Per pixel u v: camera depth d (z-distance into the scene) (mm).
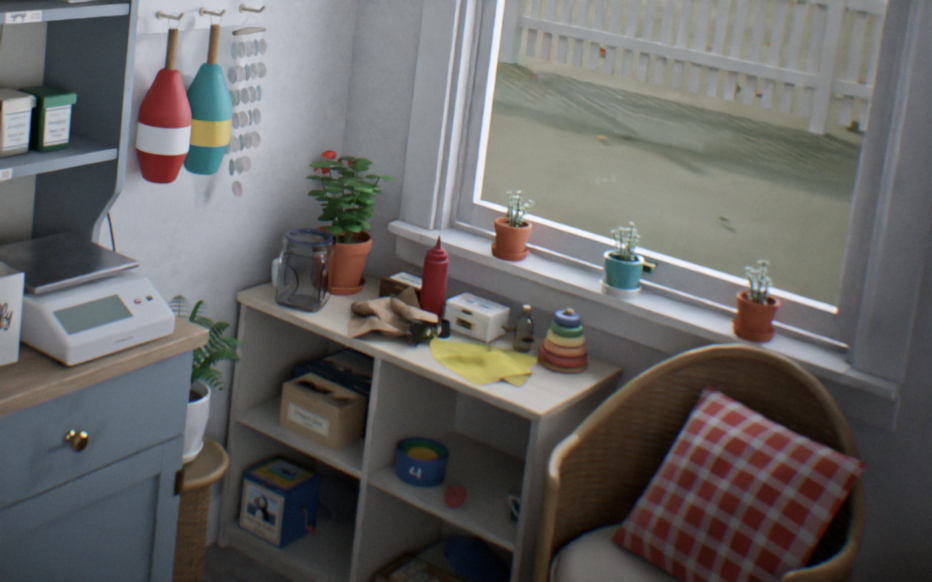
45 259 2421
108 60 2546
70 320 2279
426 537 3296
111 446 2336
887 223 2667
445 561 3200
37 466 2208
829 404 2629
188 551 2821
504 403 2803
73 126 2615
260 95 3129
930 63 2603
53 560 2285
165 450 2447
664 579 2577
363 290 3340
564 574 2583
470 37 3288
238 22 3087
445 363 2945
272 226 3339
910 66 2626
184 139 2876
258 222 3294
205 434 3275
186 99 2884
